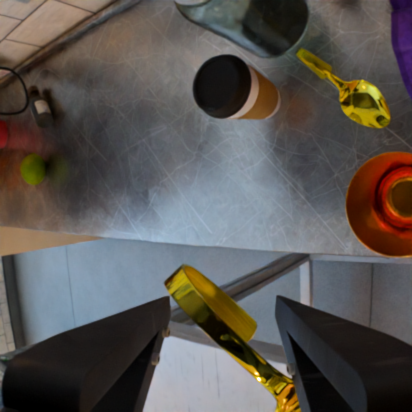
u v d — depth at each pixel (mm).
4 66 744
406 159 263
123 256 2003
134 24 552
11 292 3007
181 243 518
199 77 348
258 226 438
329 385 100
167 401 558
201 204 490
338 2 351
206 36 465
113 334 92
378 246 258
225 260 1570
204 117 477
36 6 537
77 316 2388
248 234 447
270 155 421
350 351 76
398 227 322
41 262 2663
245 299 1518
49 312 2663
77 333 90
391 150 335
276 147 415
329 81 369
